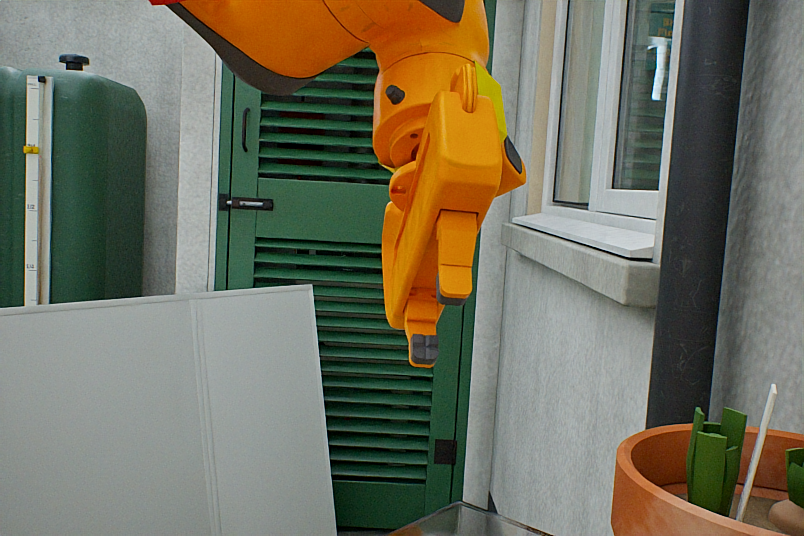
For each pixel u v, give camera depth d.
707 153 0.839
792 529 0.363
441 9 0.530
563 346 1.637
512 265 2.284
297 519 2.029
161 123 3.256
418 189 0.491
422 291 0.540
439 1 0.525
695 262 0.851
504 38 2.325
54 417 1.601
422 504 2.467
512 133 2.353
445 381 2.429
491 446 2.448
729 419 0.358
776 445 0.412
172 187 3.283
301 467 2.057
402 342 2.421
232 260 2.380
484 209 0.445
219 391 1.898
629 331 1.228
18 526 1.527
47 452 1.583
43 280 2.558
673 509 0.310
